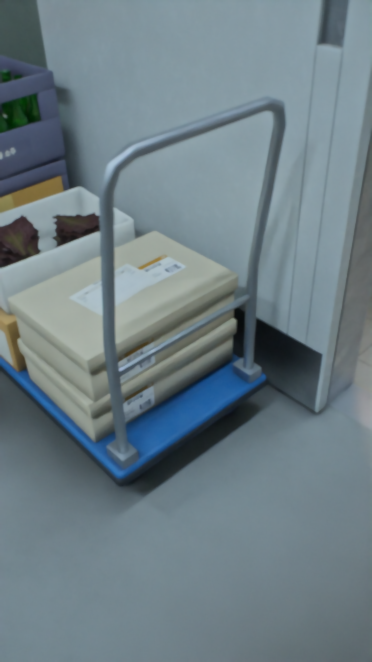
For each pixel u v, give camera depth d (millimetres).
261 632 1240
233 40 1335
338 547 1383
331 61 1189
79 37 1713
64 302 1415
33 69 1791
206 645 1223
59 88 1894
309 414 1706
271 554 1374
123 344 1308
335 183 1307
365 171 1310
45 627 1259
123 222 1643
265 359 1749
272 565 1353
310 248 1440
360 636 1229
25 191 1823
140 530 1430
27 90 1715
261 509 1467
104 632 1248
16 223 1662
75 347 1286
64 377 1406
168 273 1499
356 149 1234
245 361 1548
